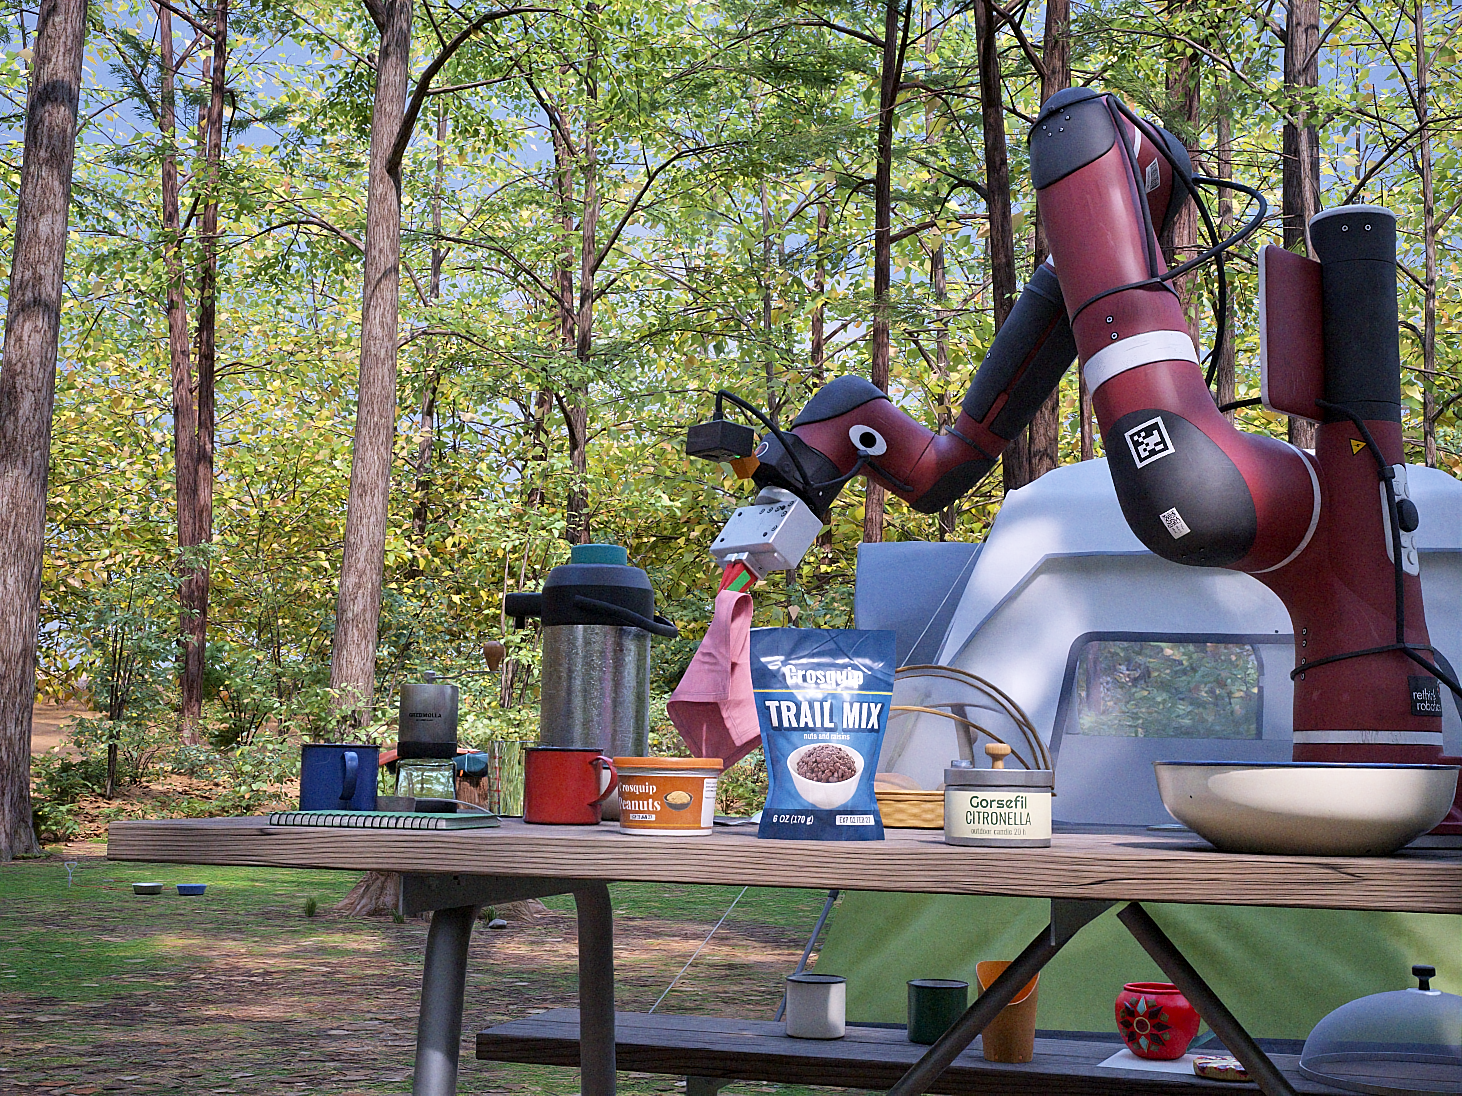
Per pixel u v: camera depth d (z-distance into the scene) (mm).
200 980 6490
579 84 19299
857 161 34257
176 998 5995
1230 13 20332
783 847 1507
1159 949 1735
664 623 2313
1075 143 1764
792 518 1926
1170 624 5854
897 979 5290
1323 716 1675
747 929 8906
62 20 14547
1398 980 5147
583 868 1560
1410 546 1697
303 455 43090
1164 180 1870
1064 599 5931
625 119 19636
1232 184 1866
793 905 10541
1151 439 1642
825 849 1495
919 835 1730
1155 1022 2315
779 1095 4415
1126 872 1417
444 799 1889
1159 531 1644
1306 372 1721
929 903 5434
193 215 38417
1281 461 1691
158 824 1702
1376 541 1690
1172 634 5834
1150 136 1784
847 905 5425
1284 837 1428
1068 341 1951
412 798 1883
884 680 1613
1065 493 6100
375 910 9305
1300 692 1710
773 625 39473
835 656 1615
